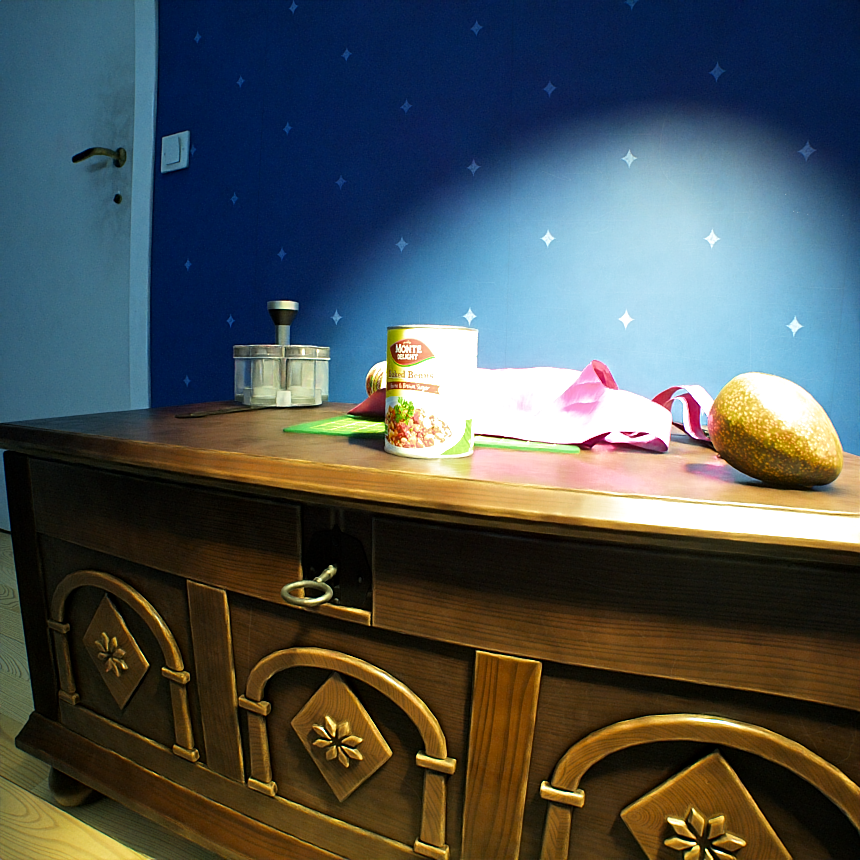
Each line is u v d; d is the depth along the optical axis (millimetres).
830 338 673
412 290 893
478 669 336
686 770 293
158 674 462
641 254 756
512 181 811
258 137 969
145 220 1082
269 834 427
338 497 344
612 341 787
